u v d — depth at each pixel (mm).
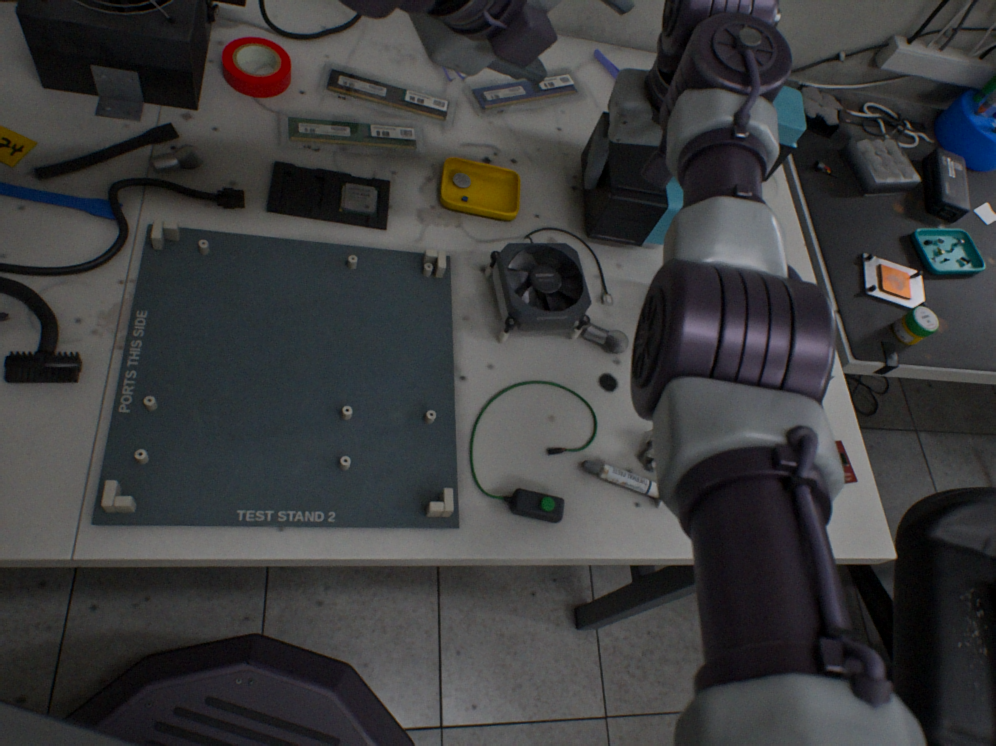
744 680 267
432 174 789
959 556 1147
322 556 585
